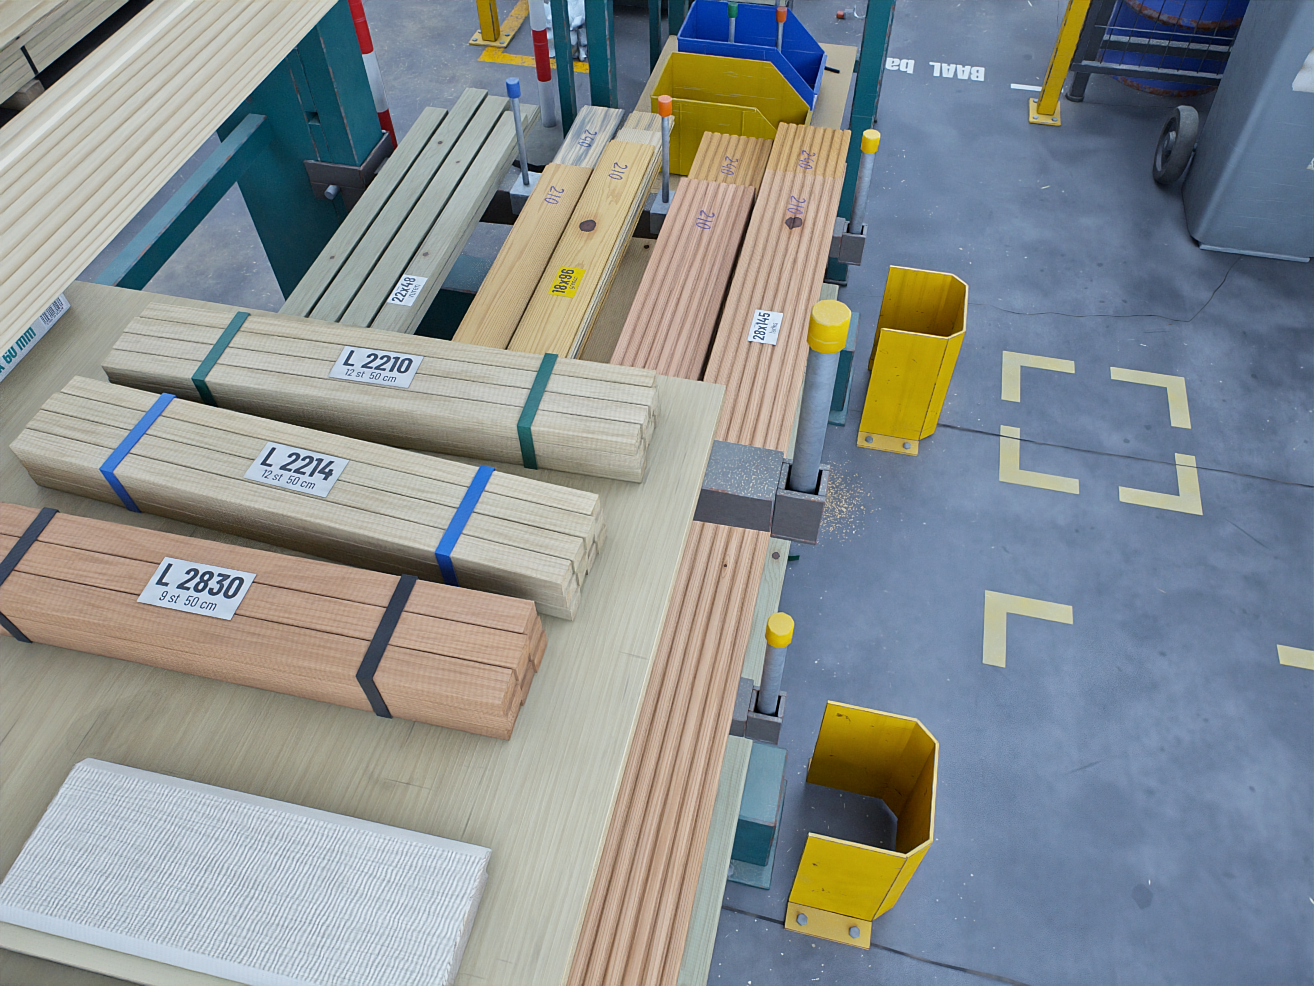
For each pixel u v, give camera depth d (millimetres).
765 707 1213
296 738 705
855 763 1519
